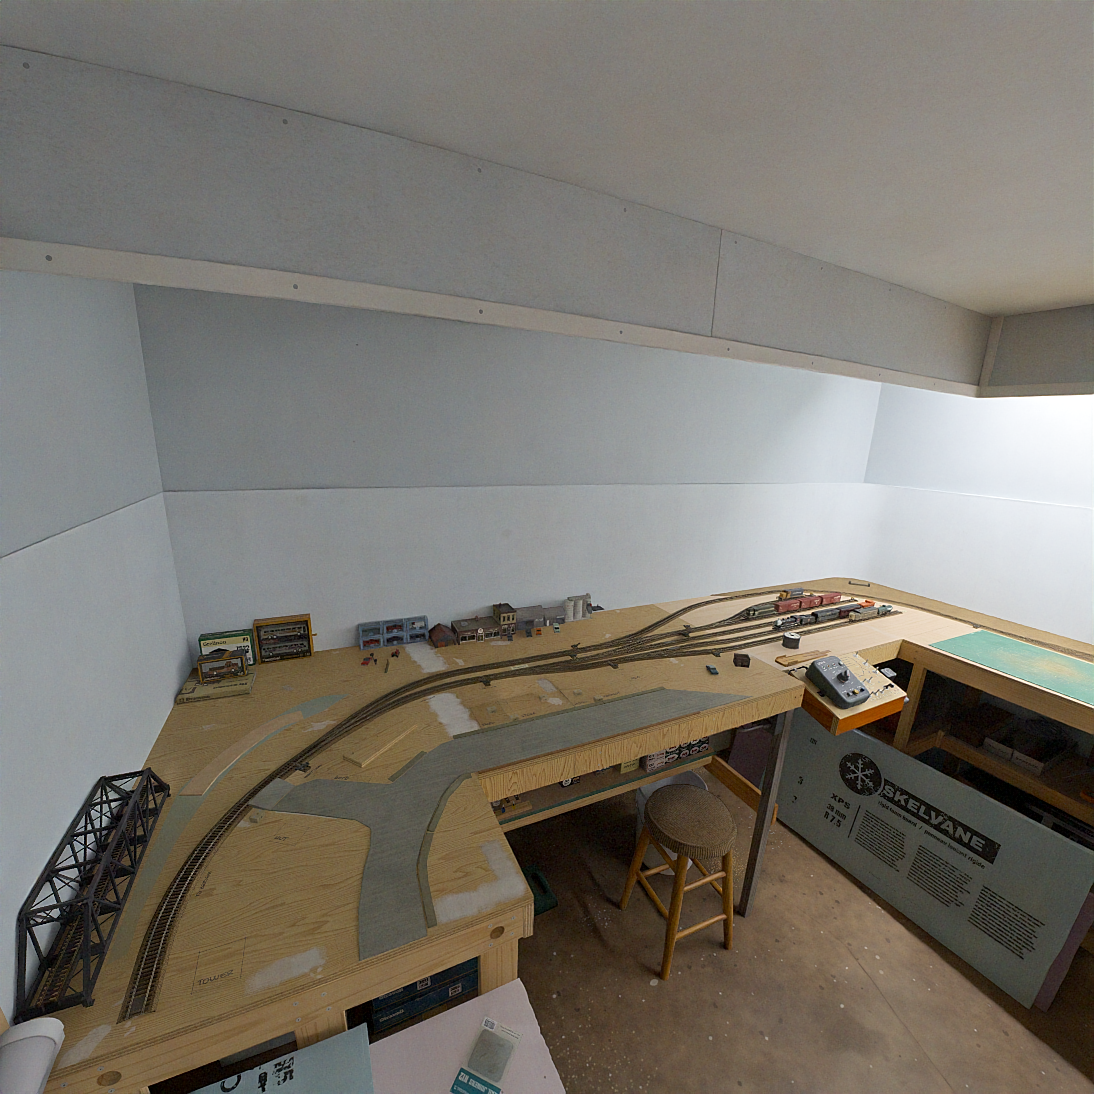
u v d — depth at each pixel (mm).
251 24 540
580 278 952
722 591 2509
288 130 701
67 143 603
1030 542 2133
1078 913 1463
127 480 1149
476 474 1812
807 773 2259
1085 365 1413
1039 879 1535
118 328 1150
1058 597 2057
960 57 544
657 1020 1501
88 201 627
